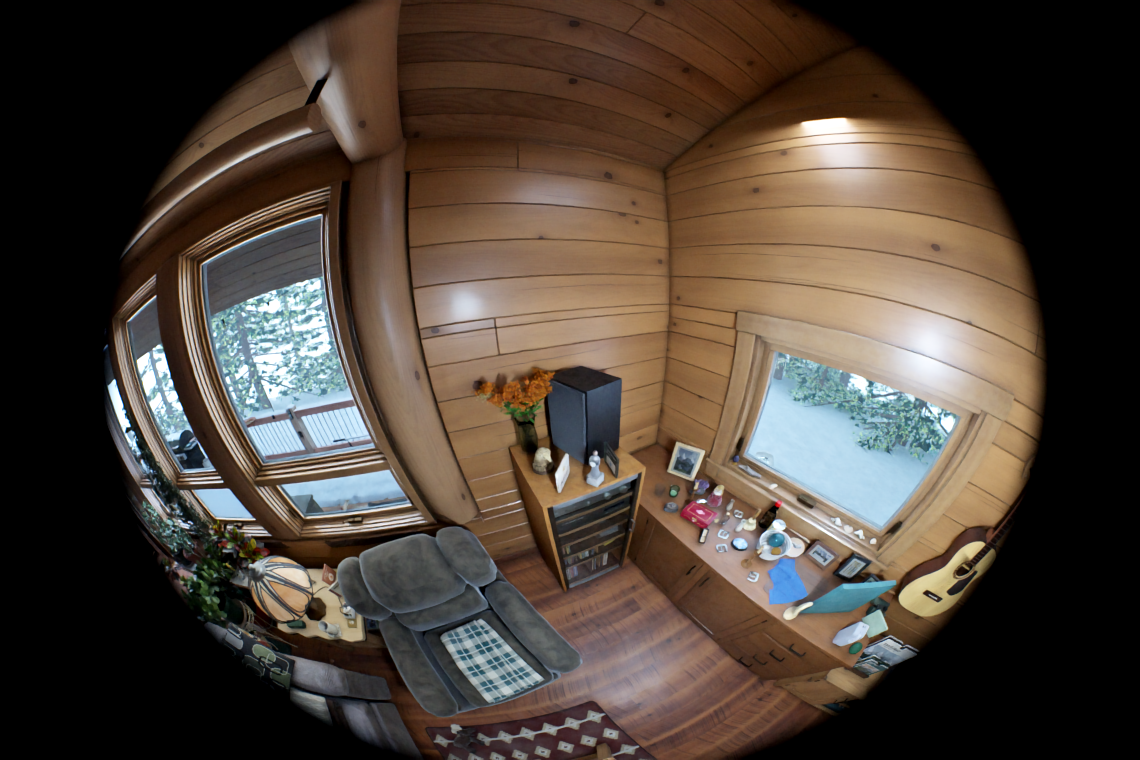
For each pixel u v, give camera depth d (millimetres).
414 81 315
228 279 655
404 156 638
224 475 481
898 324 449
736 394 1191
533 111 647
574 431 1124
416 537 936
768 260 880
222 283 631
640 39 255
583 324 1292
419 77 305
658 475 1539
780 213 739
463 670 463
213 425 449
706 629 844
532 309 1150
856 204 433
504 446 1319
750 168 744
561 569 1208
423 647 576
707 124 734
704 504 1244
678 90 526
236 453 567
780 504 909
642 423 1748
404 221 780
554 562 1202
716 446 1356
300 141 296
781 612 477
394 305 835
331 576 746
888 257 411
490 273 1013
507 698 352
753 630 550
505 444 1318
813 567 629
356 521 1063
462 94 463
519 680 459
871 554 430
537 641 675
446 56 247
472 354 1096
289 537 751
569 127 781
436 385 1063
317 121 150
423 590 721
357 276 724
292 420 2326
